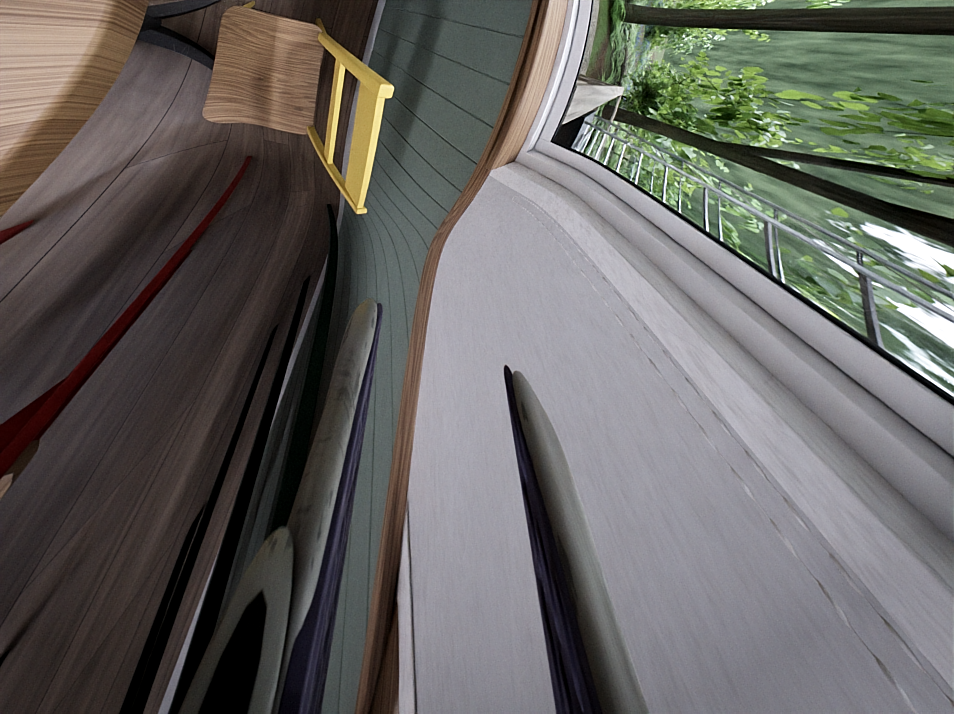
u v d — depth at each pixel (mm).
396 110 881
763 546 247
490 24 608
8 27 236
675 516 271
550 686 347
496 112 529
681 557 273
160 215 822
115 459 1001
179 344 989
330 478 54
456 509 428
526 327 343
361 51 1251
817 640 242
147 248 839
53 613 1043
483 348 395
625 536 294
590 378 297
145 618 1211
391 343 602
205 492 1221
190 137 788
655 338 261
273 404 1068
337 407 59
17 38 238
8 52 239
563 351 312
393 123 880
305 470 56
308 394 773
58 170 707
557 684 59
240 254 1002
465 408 420
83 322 836
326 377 884
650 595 288
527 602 359
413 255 583
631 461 284
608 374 286
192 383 1060
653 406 269
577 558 57
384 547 534
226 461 1076
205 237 910
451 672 428
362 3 1207
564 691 57
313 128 704
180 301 941
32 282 763
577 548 57
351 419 58
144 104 719
